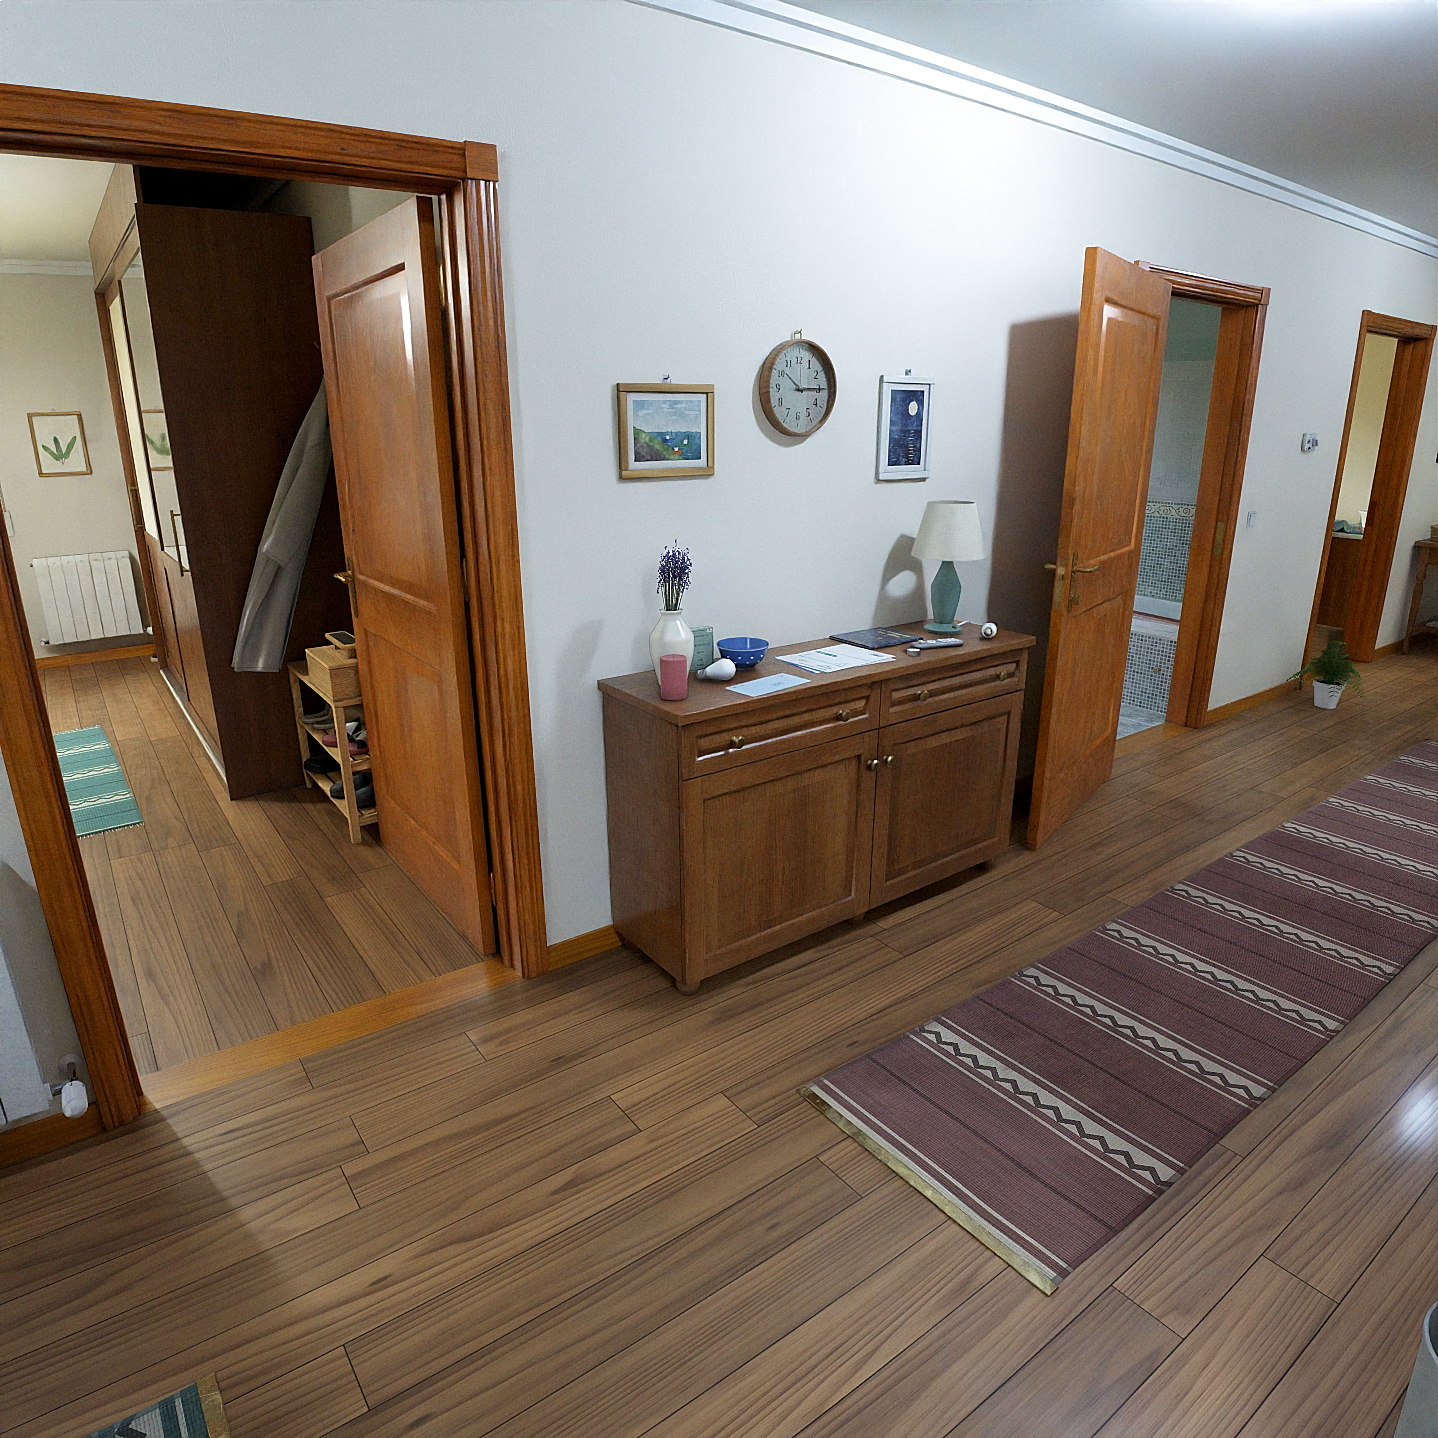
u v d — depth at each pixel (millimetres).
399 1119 2110
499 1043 2376
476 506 2280
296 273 3552
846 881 2782
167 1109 2128
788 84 2433
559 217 2168
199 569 3619
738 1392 1496
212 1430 1414
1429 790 3915
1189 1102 2131
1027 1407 1461
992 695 2975
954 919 2957
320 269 2808
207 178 3844
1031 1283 1684
